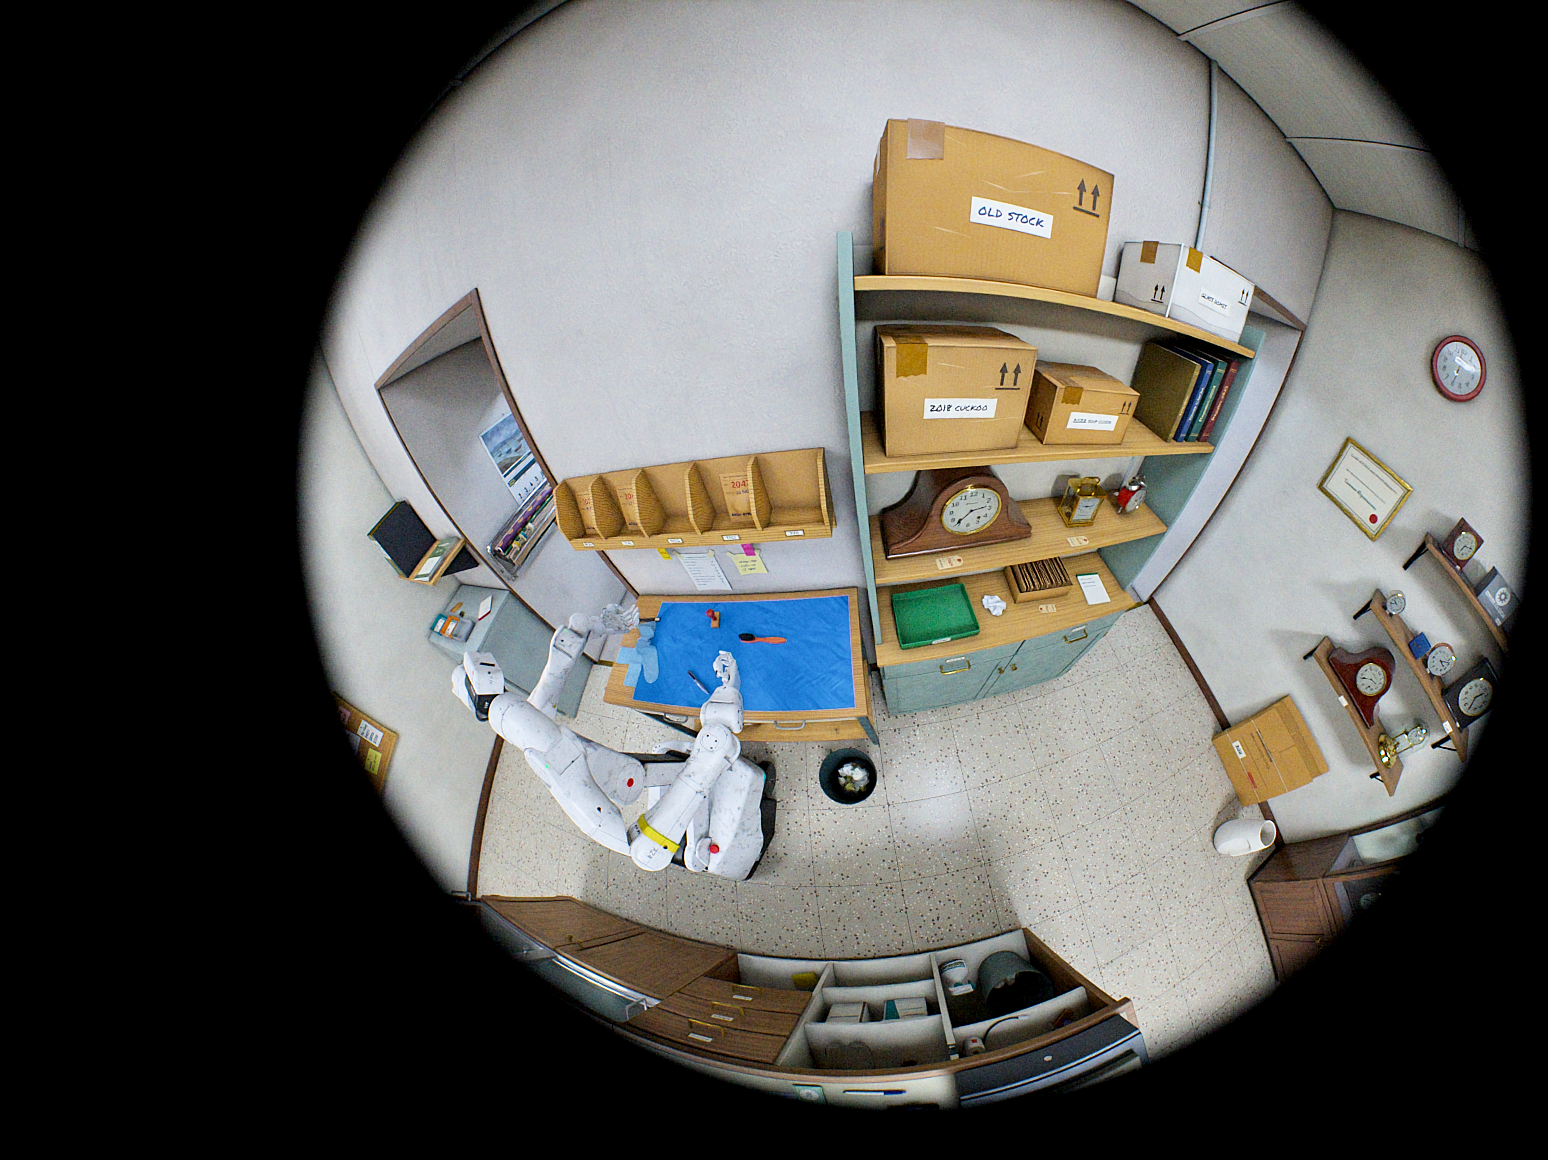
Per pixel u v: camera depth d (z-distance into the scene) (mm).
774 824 919
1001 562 793
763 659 886
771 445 749
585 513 694
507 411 888
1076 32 205
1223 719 1160
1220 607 1369
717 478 765
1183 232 520
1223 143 325
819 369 658
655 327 509
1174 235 527
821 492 740
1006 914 630
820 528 780
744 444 732
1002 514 772
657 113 234
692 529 778
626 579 950
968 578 1191
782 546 969
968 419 542
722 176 366
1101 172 296
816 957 433
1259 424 1075
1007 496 736
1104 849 811
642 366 550
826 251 509
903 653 945
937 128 250
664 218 381
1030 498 1000
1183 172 411
